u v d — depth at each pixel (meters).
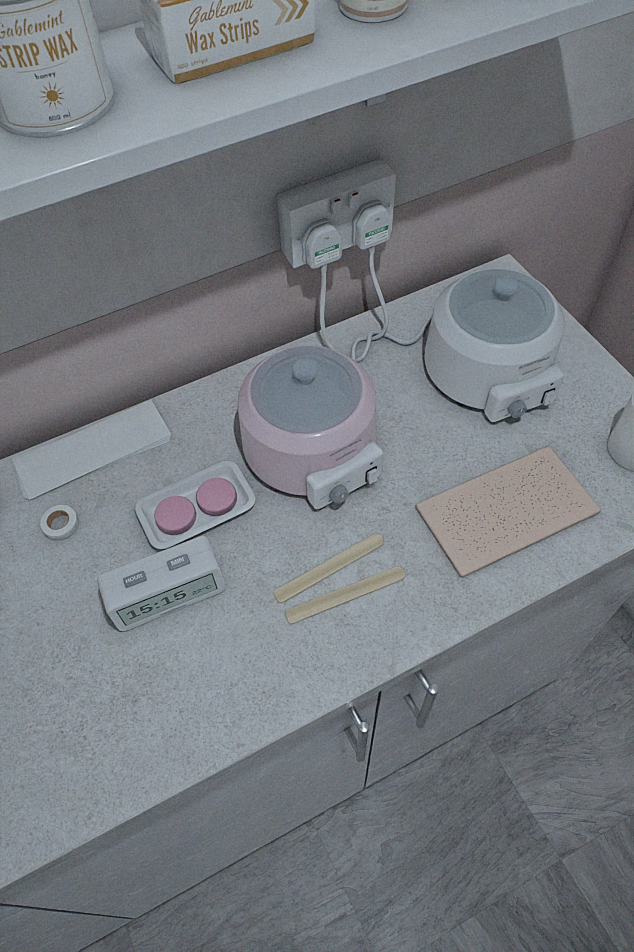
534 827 1.528
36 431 0.991
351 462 0.871
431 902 1.462
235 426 0.987
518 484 0.913
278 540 0.893
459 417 0.983
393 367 1.034
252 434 0.854
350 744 1.072
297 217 0.875
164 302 0.925
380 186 0.899
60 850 0.717
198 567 0.801
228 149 0.804
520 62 0.902
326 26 0.644
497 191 1.059
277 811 1.213
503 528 0.881
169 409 1.006
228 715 0.782
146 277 0.884
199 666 0.812
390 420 0.984
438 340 0.940
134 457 0.965
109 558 0.887
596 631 1.350
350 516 0.907
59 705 0.793
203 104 0.585
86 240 0.807
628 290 1.343
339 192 0.878
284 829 1.399
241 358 1.074
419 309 1.092
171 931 1.450
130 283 0.879
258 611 0.844
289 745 0.899
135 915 1.346
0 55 0.517
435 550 0.878
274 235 0.927
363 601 0.846
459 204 1.043
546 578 0.854
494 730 1.636
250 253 0.931
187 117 0.576
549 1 0.655
